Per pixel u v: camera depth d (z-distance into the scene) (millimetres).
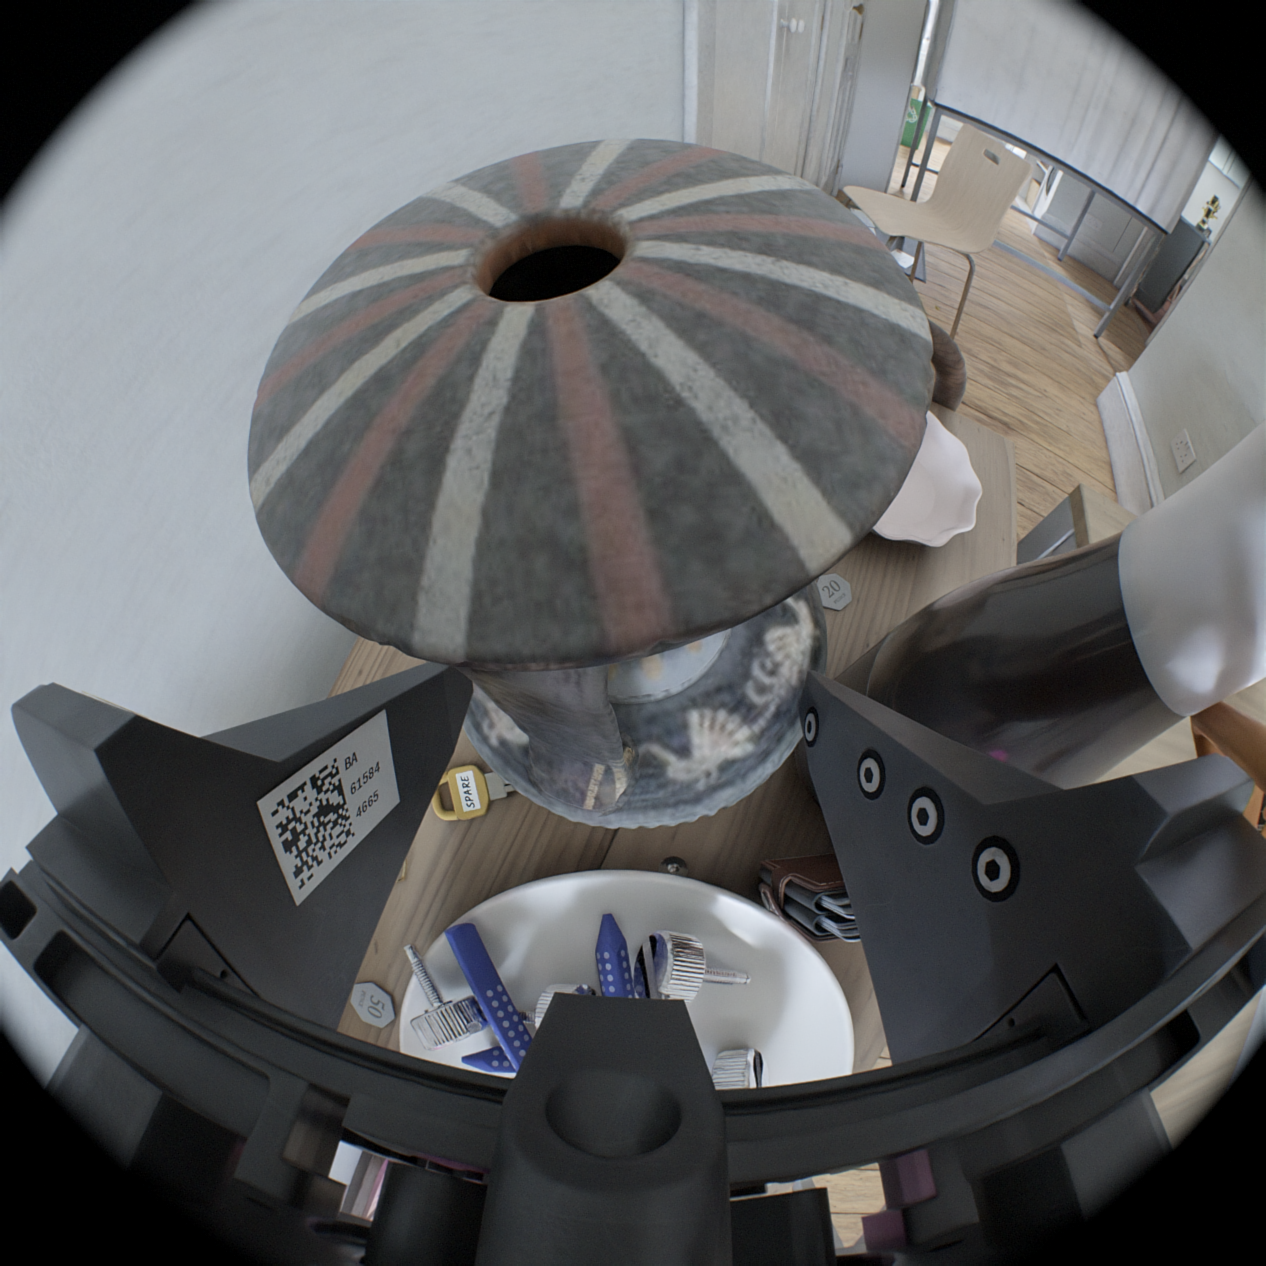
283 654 234
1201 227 1320
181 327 111
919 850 58
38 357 60
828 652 239
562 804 103
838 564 257
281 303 149
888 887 64
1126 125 567
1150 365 1015
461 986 178
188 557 157
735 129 509
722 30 302
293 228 132
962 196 1032
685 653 99
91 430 92
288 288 148
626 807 100
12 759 77
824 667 113
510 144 208
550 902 189
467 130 175
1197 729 55
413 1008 165
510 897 184
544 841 212
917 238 1058
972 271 1129
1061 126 791
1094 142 750
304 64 78
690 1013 173
